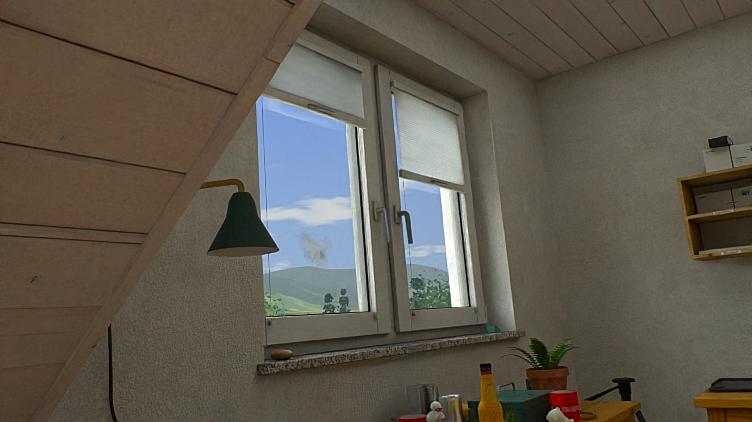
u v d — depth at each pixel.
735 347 2.554
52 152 0.577
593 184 2.999
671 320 2.717
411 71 2.466
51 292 0.706
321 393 1.576
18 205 0.596
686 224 2.494
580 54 2.961
